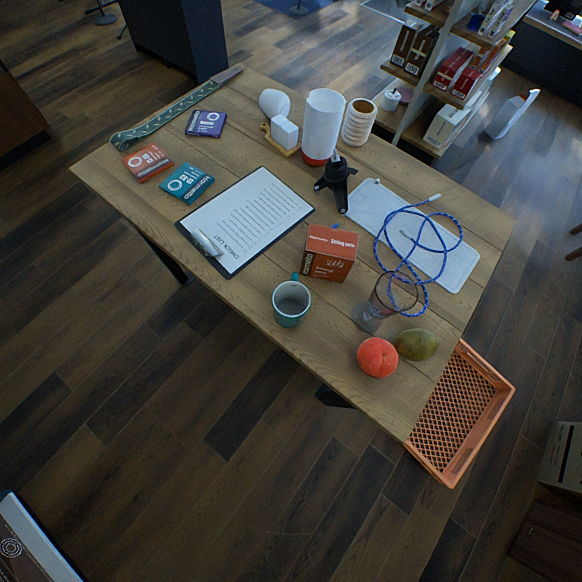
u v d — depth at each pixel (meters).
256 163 0.782
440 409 1.310
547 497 1.179
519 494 1.180
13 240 1.515
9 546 0.869
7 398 1.199
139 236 1.575
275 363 1.348
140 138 0.793
